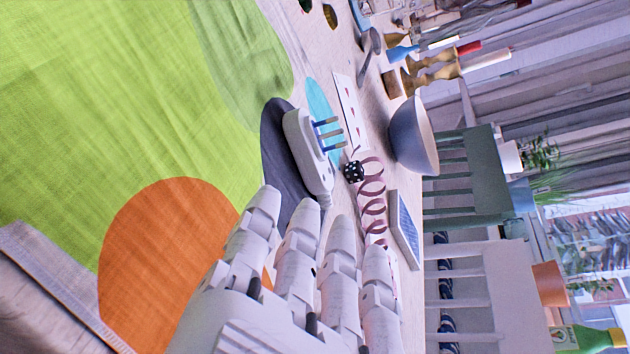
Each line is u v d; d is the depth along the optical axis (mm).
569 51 2659
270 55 315
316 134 305
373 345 148
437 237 1169
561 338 905
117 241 156
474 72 2836
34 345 127
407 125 562
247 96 269
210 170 216
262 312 106
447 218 916
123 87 177
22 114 136
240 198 234
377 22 764
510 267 766
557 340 905
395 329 157
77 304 136
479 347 1015
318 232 179
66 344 132
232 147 239
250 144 258
